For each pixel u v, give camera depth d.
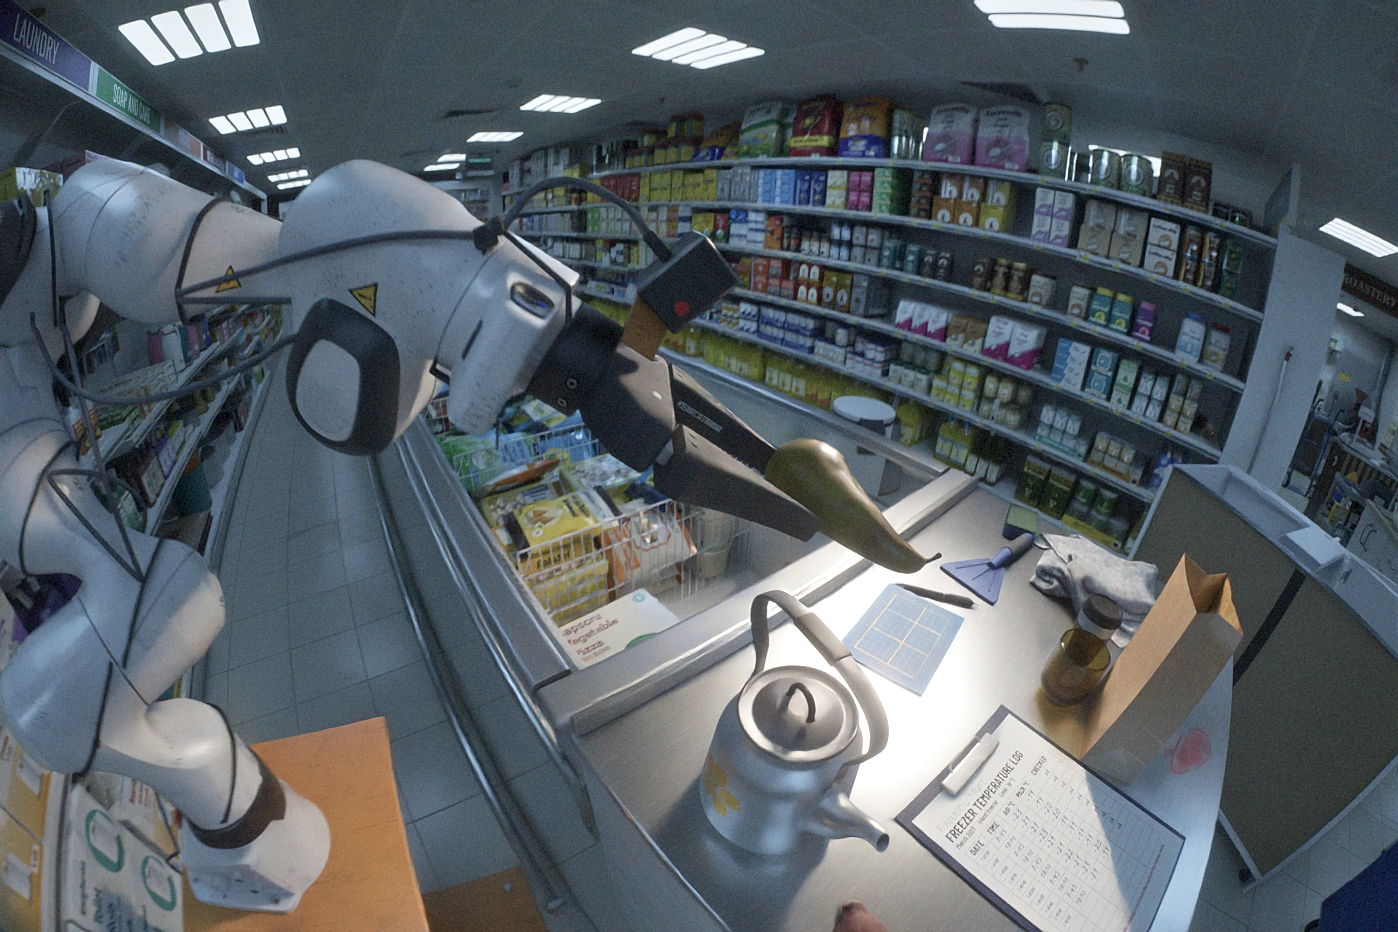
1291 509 1.066
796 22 1.686
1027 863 0.345
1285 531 1.107
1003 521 0.932
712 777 0.392
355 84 2.032
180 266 0.210
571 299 0.254
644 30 1.882
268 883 0.296
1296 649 0.743
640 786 0.451
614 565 1.219
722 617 0.661
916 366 2.923
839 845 0.395
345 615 1.702
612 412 0.266
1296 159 0.978
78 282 0.171
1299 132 0.783
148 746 0.205
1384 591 0.652
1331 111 0.524
